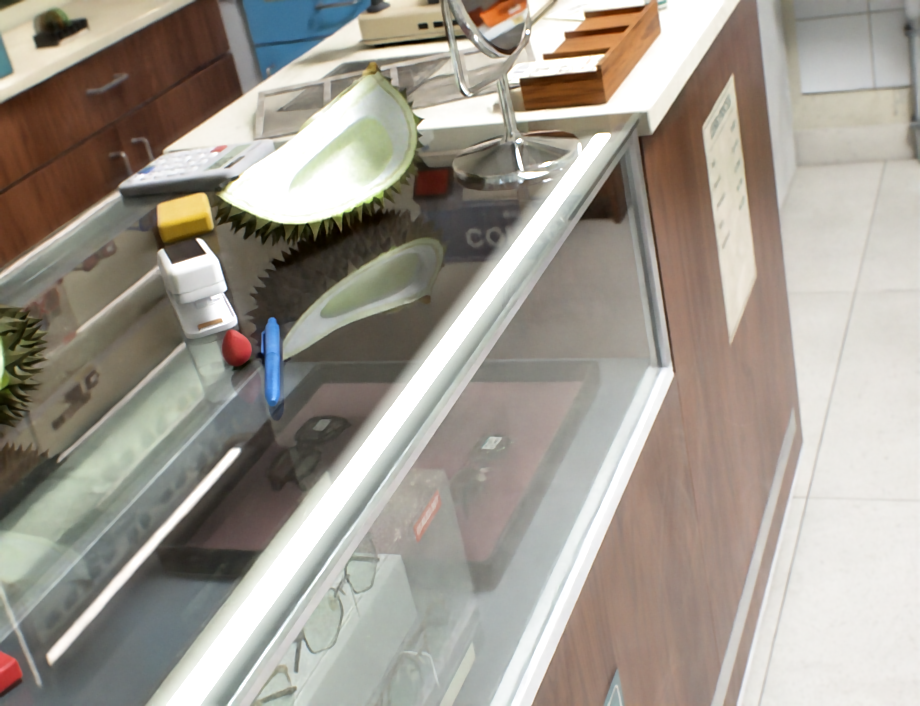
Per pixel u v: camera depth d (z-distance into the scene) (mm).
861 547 2171
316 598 752
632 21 1589
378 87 1249
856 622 2014
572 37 1574
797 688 1915
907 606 2024
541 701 1083
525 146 1284
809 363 2733
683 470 1525
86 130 2971
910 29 3415
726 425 1737
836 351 2756
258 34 3544
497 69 1575
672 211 1500
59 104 2890
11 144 2752
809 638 2003
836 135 3640
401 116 1253
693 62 1553
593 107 1412
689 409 1556
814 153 3683
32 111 2812
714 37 1657
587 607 1196
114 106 3062
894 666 1916
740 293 1831
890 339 2757
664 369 1469
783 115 3524
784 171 3523
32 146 2810
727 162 1769
